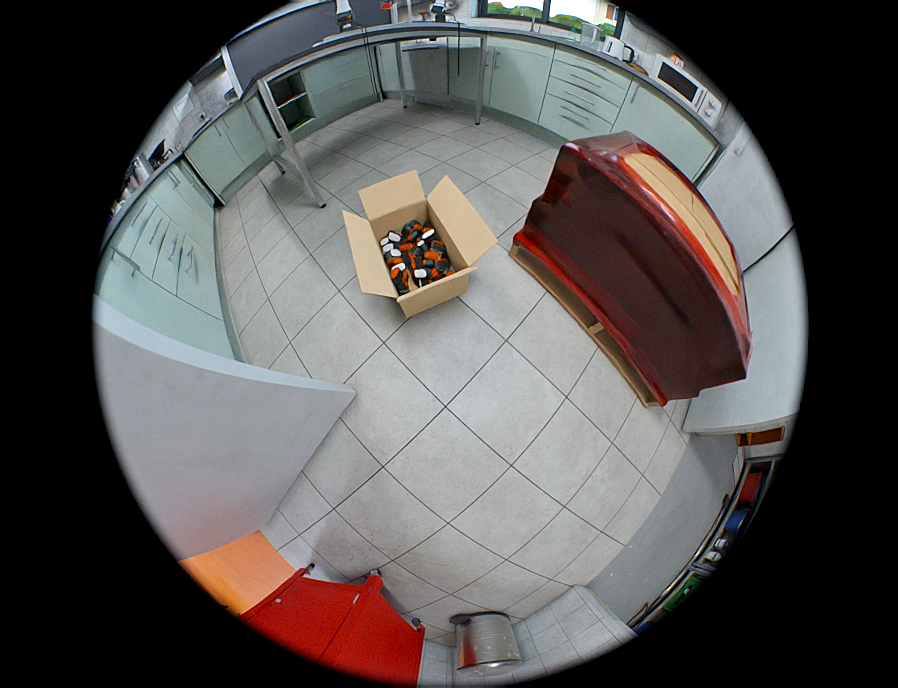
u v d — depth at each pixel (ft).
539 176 3.395
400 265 2.483
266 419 1.029
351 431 2.122
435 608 1.249
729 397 1.157
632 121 1.823
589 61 1.257
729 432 1.041
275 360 2.352
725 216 1.254
